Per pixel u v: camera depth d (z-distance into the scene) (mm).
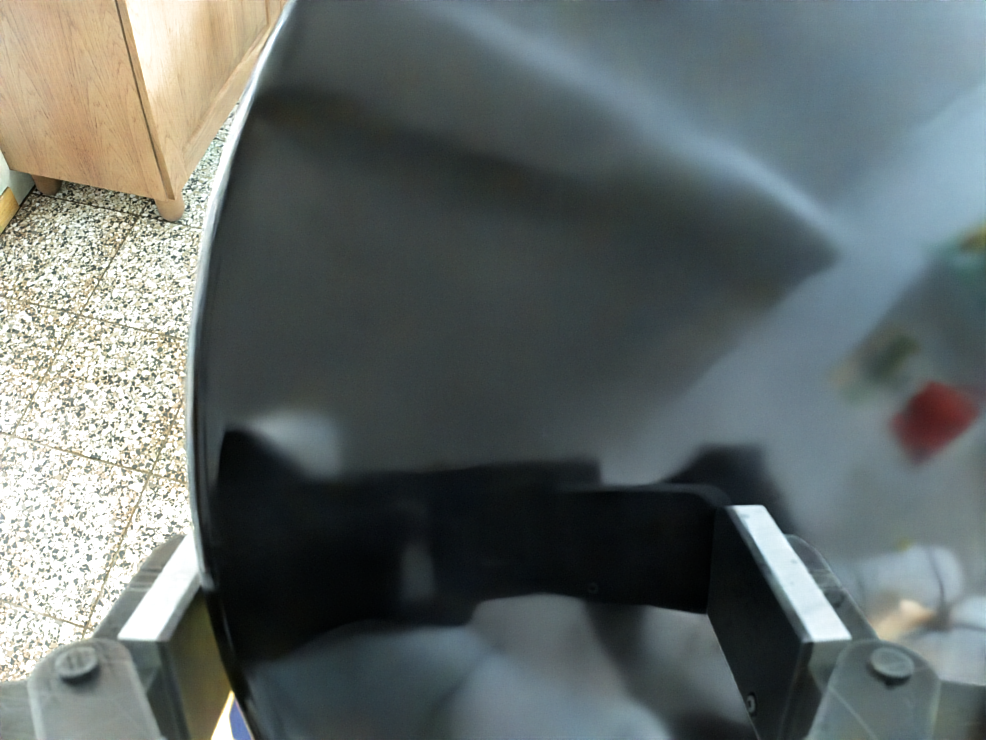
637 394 112
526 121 99
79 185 1702
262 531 92
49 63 1289
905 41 122
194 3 1409
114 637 89
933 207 131
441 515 102
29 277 1541
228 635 91
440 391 99
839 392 129
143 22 1237
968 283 139
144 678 83
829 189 121
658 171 108
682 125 108
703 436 118
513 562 107
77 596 1210
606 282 107
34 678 74
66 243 1605
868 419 133
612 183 105
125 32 1215
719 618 117
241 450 90
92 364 1454
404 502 99
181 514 1322
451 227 97
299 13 85
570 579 111
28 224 1618
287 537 93
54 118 1412
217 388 88
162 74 1365
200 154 1647
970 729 74
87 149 1476
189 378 87
